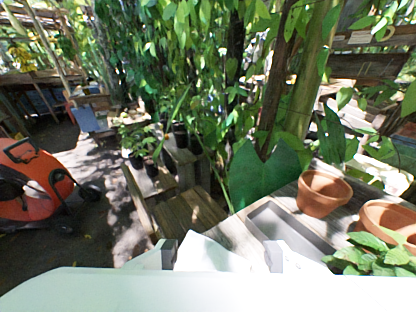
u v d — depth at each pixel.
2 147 1.003
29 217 1.281
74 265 1.073
